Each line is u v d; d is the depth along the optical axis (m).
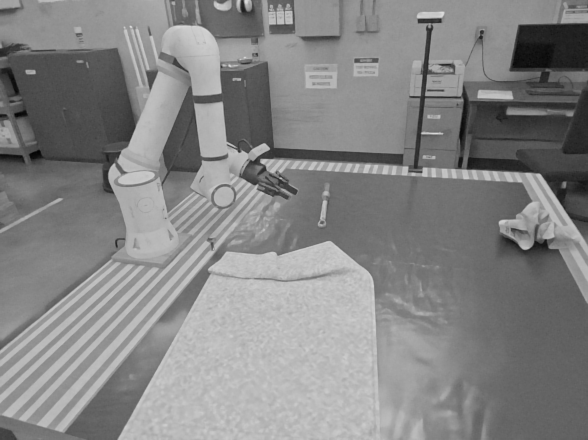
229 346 0.828
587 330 0.830
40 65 3.774
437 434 0.644
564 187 2.468
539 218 1.170
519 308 0.898
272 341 0.835
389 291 0.971
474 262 1.063
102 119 3.876
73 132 4.038
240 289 0.996
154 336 0.868
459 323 0.864
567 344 0.799
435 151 3.001
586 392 0.700
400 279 1.012
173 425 0.673
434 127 2.923
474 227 1.227
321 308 0.920
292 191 1.276
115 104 4.020
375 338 0.830
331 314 0.901
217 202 1.186
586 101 1.957
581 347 0.790
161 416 0.689
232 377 0.757
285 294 0.971
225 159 1.159
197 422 0.676
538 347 0.795
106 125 3.931
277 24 3.489
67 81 3.775
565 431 0.638
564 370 0.743
